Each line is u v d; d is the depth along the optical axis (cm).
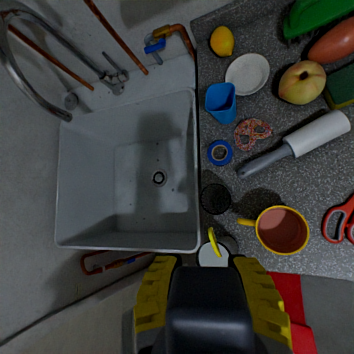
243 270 14.2
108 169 109.1
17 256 72.8
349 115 47.5
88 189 96.9
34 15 50.8
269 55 55.2
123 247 70.5
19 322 73.7
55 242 81.3
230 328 5.5
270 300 11.3
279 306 11.3
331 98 46.8
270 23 56.1
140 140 107.6
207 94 50.1
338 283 117.4
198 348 5.7
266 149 52.8
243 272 14.0
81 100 84.6
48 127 86.0
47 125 85.7
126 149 112.0
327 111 49.0
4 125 72.3
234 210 54.0
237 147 55.5
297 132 46.6
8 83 75.0
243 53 57.8
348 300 115.8
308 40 52.4
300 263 47.6
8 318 71.2
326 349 117.7
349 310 115.5
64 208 85.7
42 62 73.9
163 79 71.3
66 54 70.0
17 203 73.6
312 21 49.3
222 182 55.9
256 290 12.1
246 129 54.9
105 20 54.5
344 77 46.1
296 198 49.2
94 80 82.9
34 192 79.0
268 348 8.5
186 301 6.1
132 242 78.3
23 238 74.6
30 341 74.8
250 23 58.1
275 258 49.5
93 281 101.7
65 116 54.8
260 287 12.4
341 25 45.5
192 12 56.5
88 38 63.9
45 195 82.7
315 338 119.1
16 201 73.4
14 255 72.1
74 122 89.8
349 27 44.7
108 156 109.9
